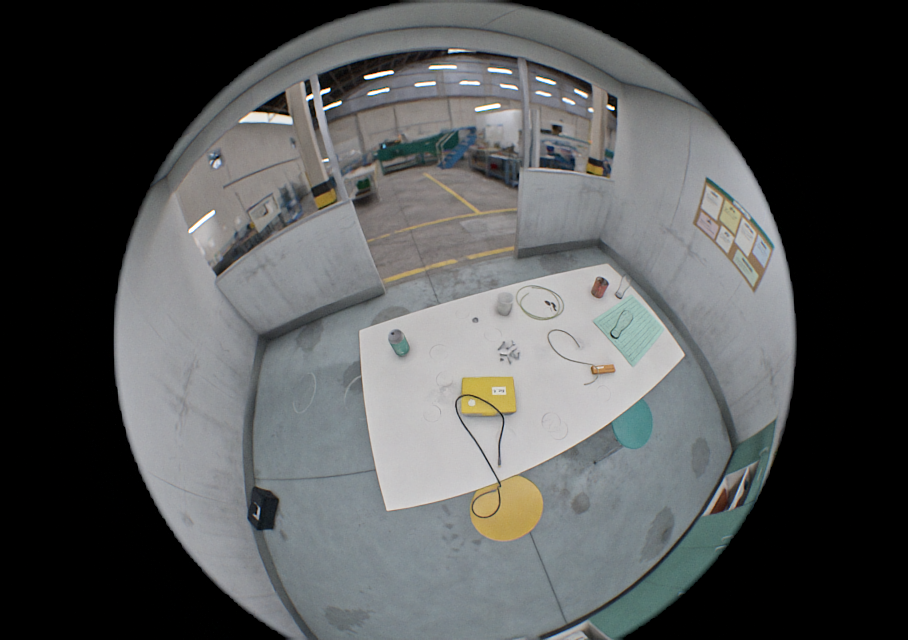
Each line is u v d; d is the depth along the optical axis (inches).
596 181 67.31
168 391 17.06
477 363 32.67
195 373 32.01
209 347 41.58
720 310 35.63
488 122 168.52
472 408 26.09
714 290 36.93
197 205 66.27
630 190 61.12
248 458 45.19
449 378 31.64
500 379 28.01
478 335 35.68
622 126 39.37
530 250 93.74
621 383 27.60
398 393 30.85
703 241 35.00
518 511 27.68
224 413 41.98
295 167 315.61
